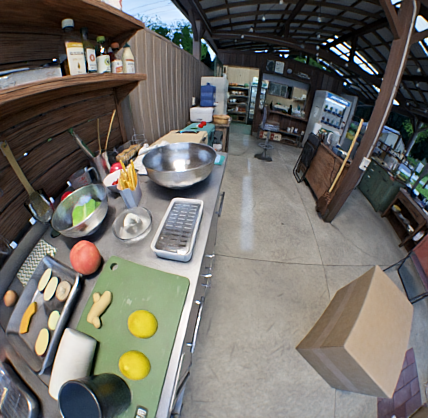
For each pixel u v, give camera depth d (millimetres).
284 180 2293
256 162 2684
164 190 532
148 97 924
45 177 335
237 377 625
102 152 559
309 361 621
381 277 591
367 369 256
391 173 1532
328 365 468
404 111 1802
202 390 553
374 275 612
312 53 1637
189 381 593
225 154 785
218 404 482
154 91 959
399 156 1416
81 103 387
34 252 277
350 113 2299
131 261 329
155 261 336
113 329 202
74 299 221
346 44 1495
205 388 565
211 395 529
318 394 444
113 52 352
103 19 163
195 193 525
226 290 1088
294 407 413
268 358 711
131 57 396
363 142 930
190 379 604
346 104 2177
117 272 291
